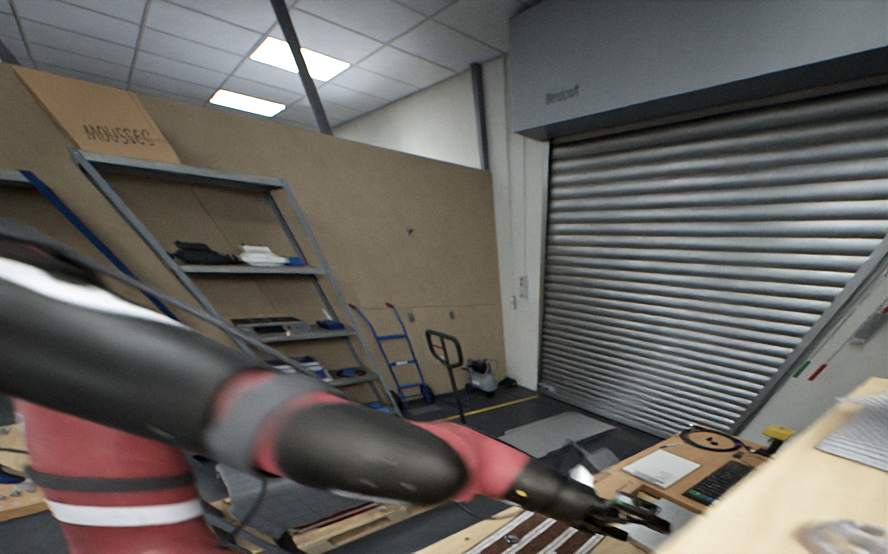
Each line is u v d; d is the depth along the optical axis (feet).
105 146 4.402
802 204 4.972
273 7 4.997
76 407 0.441
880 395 0.886
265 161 5.897
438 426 0.724
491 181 8.291
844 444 0.849
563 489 1.036
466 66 6.836
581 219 7.307
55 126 4.569
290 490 4.754
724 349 7.095
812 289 5.509
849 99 4.116
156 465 1.045
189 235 5.970
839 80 4.011
